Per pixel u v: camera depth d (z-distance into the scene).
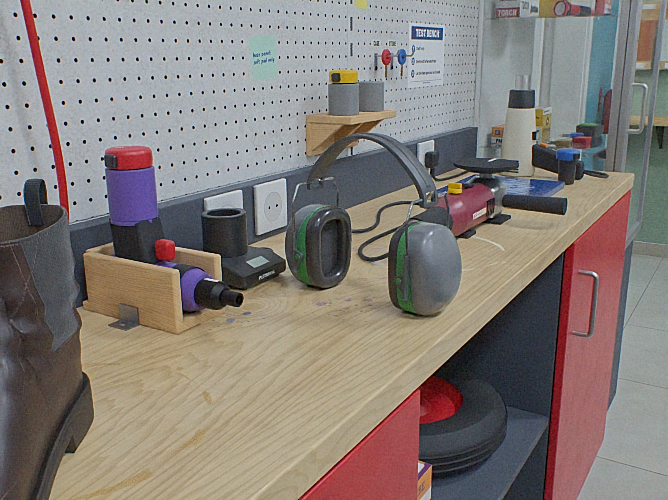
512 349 1.420
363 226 1.269
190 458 0.543
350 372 0.687
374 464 0.666
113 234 0.831
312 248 0.891
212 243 0.954
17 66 0.787
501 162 1.286
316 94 1.312
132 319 0.814
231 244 0.954
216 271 0.826
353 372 0.687
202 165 1.071
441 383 1.408
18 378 0.471
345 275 0.948
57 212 0.562
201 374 0.685
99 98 0.889
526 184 1.572
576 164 1.695
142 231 0.811
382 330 0.791
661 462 2.106
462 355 1.485
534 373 1.407
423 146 1.664
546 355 1.384
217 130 1.089
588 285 1.477
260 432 0.579
